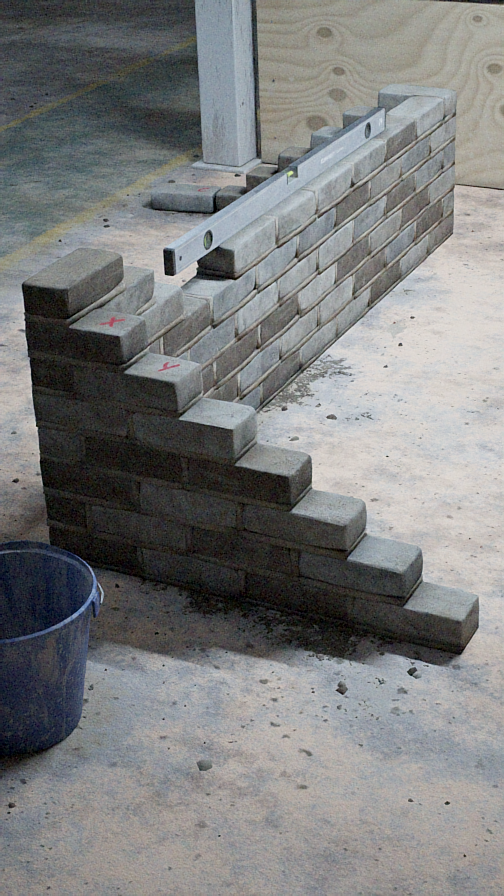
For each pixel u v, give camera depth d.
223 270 3.552
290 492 2.884
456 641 2.855
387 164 4.260
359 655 2.875
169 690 2.801
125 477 3.045
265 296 3.705
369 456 3.568
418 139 4.444
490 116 5.126
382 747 2.636
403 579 2.853
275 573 2.979
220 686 2.806
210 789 2.556
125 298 3.120
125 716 2.738
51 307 2.945
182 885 2.361
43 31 7.630
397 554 2.898
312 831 2.457
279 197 3.774
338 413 3.771
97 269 3.006
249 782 2.568
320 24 5.255
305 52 5.323
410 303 4.370
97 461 3.058
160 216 5.111
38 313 2.966
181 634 2.958
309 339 3.990
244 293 3.602
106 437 3.024
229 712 2.737
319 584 2.944
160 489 3.017
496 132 5.140
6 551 2.768
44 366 3.015
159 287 3.317
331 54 5.284
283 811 2.502
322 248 3.960
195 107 6.286
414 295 4.422
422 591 2.921
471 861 2.384
